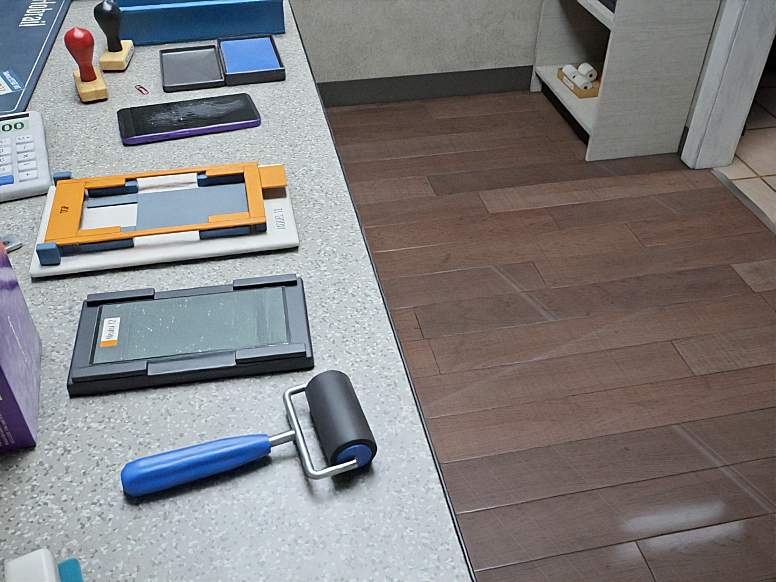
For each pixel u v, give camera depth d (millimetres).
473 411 1726
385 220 2301
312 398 495
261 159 773
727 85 2359
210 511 457
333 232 678
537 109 2873
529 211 2346
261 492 468
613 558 1447
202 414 515
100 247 634
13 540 441
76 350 543
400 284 2068
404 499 465
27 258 644
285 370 545
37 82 902
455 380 1797
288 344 543
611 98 2437
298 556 435
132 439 498
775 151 2646
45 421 509
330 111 2842
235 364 535
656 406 1741
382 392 532
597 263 2148
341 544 441
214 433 502
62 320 585
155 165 762
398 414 517
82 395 527
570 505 1536
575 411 1727
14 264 638
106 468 480
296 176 749
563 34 2854
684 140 2583
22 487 469
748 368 1837
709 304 2017
